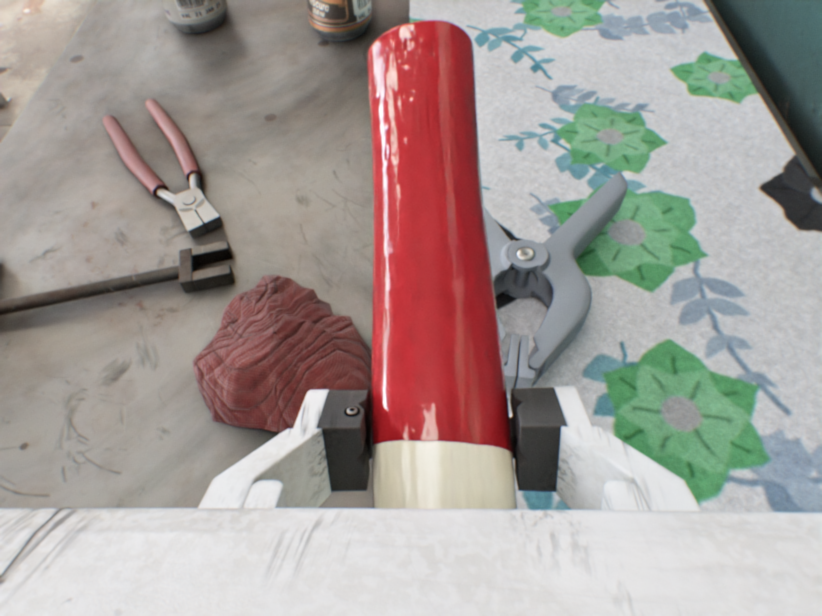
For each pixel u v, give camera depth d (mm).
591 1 571
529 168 431
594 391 318
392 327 130
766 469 287
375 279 140
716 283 356
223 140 483
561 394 122
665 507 90
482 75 507
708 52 505
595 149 438
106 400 340
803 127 458
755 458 290
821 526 76
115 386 345
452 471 113
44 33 2385
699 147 432
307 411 122
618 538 75
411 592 70
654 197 404
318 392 129
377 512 83
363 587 71
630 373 323
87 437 326
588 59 511
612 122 456
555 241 342
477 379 121
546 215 400
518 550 74
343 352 318
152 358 355
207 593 71
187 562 76
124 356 358
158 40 589
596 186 414
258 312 333
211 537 80
